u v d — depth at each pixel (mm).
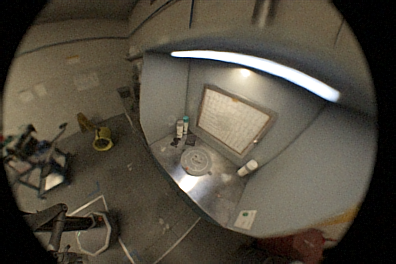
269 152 460
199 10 433
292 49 65
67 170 866
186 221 836
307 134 241
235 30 101
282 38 64
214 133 778
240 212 354
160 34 838
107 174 1109
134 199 946
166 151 771
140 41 1227
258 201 309
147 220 774
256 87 389
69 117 1327
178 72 601
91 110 1761
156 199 1013
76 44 783
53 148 625
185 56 554
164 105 686
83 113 1607
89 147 1391
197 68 597
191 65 619
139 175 1244
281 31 59
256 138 492
